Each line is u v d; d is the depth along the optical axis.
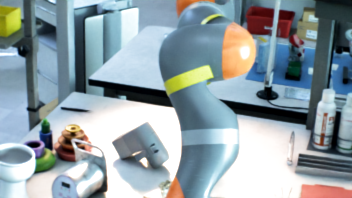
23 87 4.766
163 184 2.017
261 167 2.249
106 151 2.305
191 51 1.571
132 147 2.208
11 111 4.412
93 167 2.017
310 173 2.212
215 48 1.569
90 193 1.996
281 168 2.247
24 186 1.964
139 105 2.643
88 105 2.624
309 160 2.261
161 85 2.825
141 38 3.332
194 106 1.563
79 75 3.723
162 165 2.236
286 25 5.193
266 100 2.732
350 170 2.207
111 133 2.424
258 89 2.828
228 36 1.582
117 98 2.956
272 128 2.510
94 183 2.001
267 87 2.748
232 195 2.088
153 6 6.613
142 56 3.114
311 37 5.210
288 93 2.803
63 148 2.252
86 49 3.568
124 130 2.449
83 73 3.736
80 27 3.618
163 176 2.174
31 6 2.289
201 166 1.540
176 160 2.270
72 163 2.222
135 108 2.617
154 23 6.141
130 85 2.816
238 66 1.591
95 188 2.011
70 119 2.510
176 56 1.578
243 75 2.957
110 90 2.912
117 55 3.114
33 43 2.339
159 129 2.467
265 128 2.507
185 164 1.561
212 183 1.546
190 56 1.571
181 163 1.577
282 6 5.531
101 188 2.067
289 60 3.131
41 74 3.906
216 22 1.692
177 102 1.586
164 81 1.609
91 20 3.525
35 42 2.352
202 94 1.572
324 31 2.354
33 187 2.077
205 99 1.569
